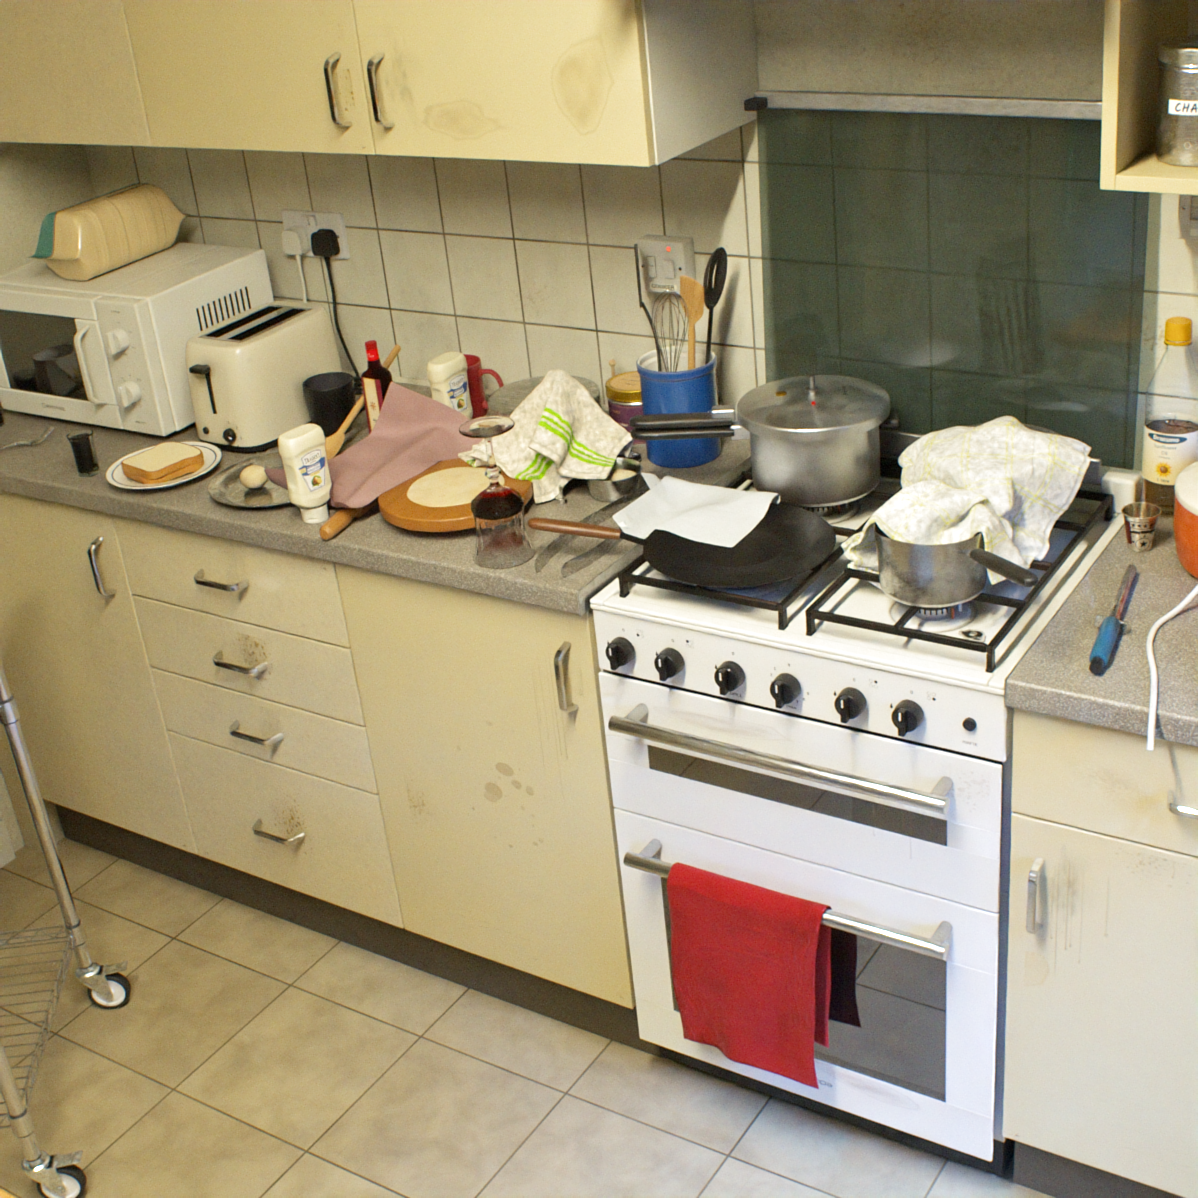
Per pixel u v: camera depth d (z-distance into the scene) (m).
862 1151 2.540
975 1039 2.276
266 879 3.061
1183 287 2.262
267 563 2.658
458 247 2.918
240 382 2.810
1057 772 2.021
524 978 2.871
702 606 2.272
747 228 2.591
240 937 3.164
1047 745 2.012
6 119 2.925
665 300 2.515
